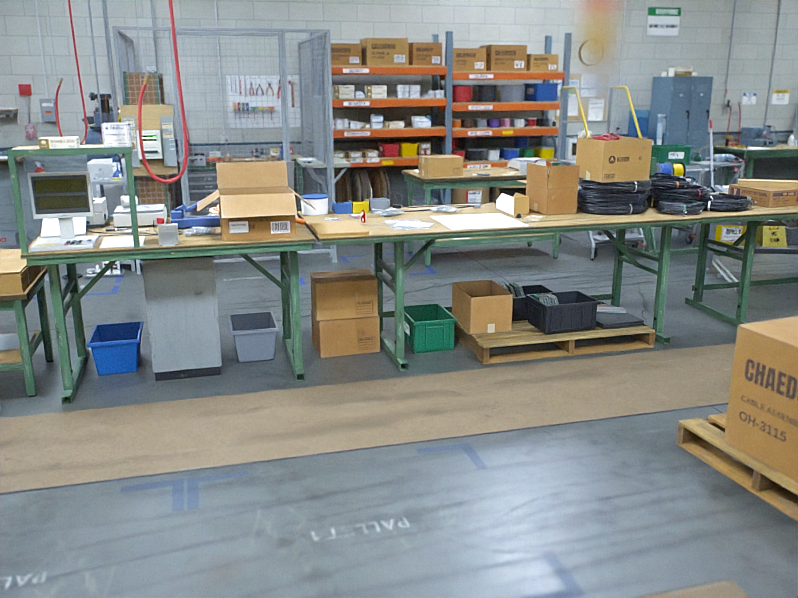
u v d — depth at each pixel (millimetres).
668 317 5696
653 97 10162
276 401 4194
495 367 4700
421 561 2786
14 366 4215
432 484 3324
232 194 4328
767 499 3178
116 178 6989
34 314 5839
